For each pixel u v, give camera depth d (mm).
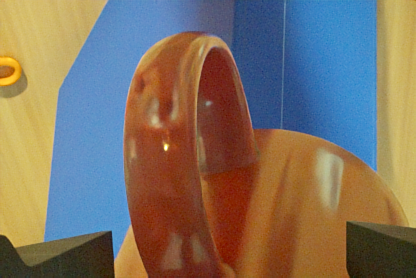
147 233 168
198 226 167
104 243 181
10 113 690
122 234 530
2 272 122
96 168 584
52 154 665
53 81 672
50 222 643
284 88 466
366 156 482
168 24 525
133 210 169
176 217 166
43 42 641
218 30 469
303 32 479
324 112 475
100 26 623
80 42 647
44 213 792
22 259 144
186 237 167
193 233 167
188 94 174
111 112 578
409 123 775
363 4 504
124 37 581
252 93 451
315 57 480
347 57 490
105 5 622
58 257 149
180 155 167
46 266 142
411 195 858
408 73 726
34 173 748
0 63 642
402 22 681
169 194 166
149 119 171
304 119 468
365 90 492
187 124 169
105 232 184
